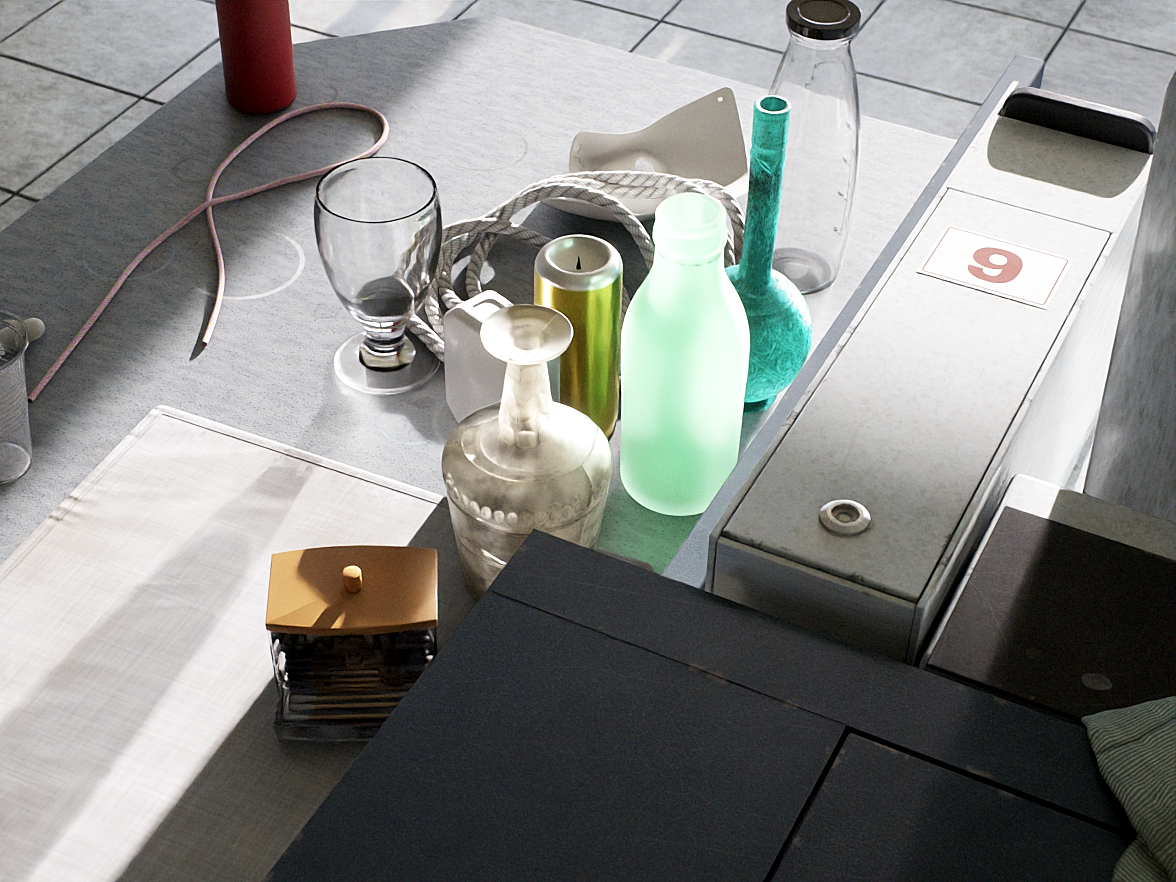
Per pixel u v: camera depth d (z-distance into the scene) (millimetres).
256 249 1400
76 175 1467
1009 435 929
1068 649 858
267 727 1062
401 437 1249
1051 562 899
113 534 1173
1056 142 1132
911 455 915
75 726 1060
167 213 1432
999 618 872
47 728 1059
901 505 888
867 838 756
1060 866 748
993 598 881
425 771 777
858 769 782
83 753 1046
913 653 858
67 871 988
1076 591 885
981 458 915
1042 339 987
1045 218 1071
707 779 776
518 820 759
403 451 1239
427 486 1215
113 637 1110
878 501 890
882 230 1433
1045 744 793
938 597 867
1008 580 890
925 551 865
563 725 796
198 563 1156
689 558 1049
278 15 1490
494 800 767
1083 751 791
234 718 1066
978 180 1099
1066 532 914
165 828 1010
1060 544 908
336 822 757
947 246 1047
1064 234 1059
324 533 1177
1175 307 958
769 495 891
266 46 1498
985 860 750
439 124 1530
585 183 1425
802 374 1169
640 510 1202
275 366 1301
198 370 1296
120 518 1183
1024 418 943
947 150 1516
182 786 1031
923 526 878
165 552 1162
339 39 1626
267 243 1406
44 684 1082
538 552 871
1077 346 1046
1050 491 938
